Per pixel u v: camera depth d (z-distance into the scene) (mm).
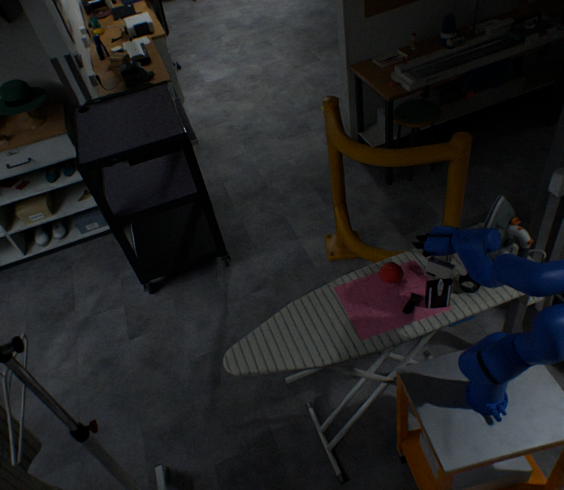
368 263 3090
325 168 3876
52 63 3021
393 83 3123
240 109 4779
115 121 2737
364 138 3709
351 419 2197
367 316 1744
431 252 1666
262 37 5951
